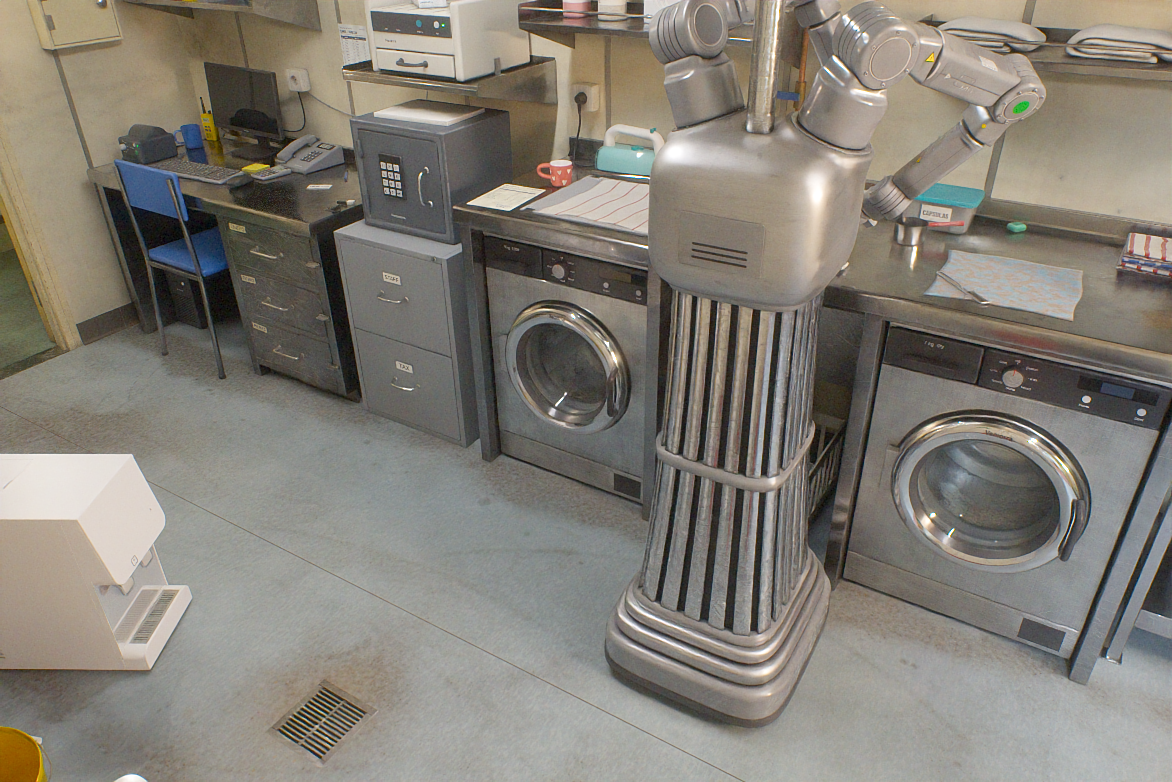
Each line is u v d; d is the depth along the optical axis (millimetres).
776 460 1792
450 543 2630
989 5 2140
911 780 1920
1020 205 2283
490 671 2202
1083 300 1904
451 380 2946
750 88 1541
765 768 1951
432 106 2859
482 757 1986
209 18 3667
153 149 3541
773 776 1934
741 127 1595
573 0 2532
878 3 1458
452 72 2637
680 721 2063
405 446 3086
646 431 2538
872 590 2432
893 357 2067
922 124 2346
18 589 2067
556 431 2817
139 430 3201
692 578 1977
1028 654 2225
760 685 1979
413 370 3030
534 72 2775
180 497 2846
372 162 2824
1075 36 1906
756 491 1808
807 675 2177
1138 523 1885
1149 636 2272
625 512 2747
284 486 2891
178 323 3980
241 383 3492
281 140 3733
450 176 2687
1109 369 1776
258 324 3379
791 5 1788
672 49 1602
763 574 1909
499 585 2470
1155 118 2062
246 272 3266
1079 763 1951
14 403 3382
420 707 2109
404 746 2014
